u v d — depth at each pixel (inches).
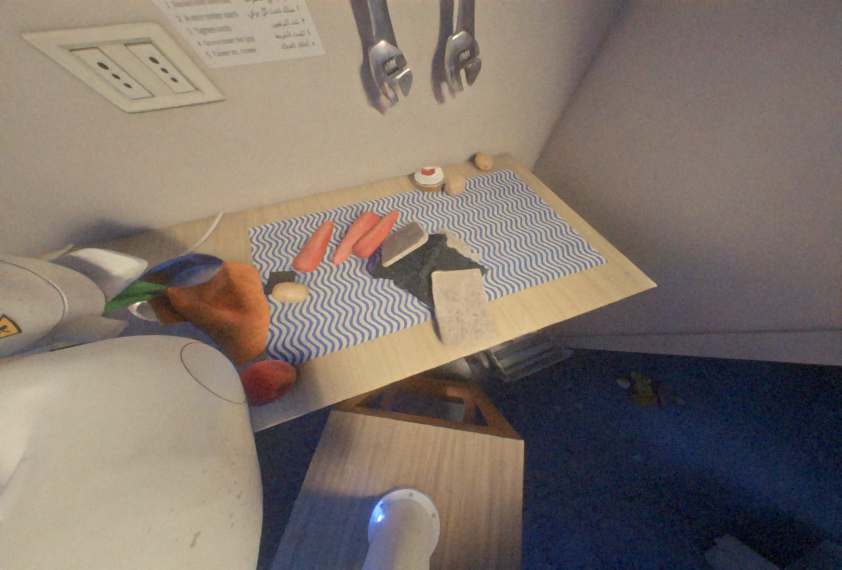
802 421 37.97
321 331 13.07
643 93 13.94
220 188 15.59
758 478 34.38
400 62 10.65
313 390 11.61
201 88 10.41
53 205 13.22
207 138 12.57
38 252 15.67
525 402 39.28
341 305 13.85
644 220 17.38
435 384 35.59
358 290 14.35
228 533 2.05
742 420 38.03
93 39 8.27
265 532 31.48
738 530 31.65
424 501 14.49
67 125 10.32
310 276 14.84
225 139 12.90
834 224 10.20
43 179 11.91
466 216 17.48
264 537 31.24
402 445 16.21
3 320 3.30
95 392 2.15
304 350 12.55
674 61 12.19
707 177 13.16
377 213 17.62
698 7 10.71
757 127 10.81
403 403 31.04
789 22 8.99
